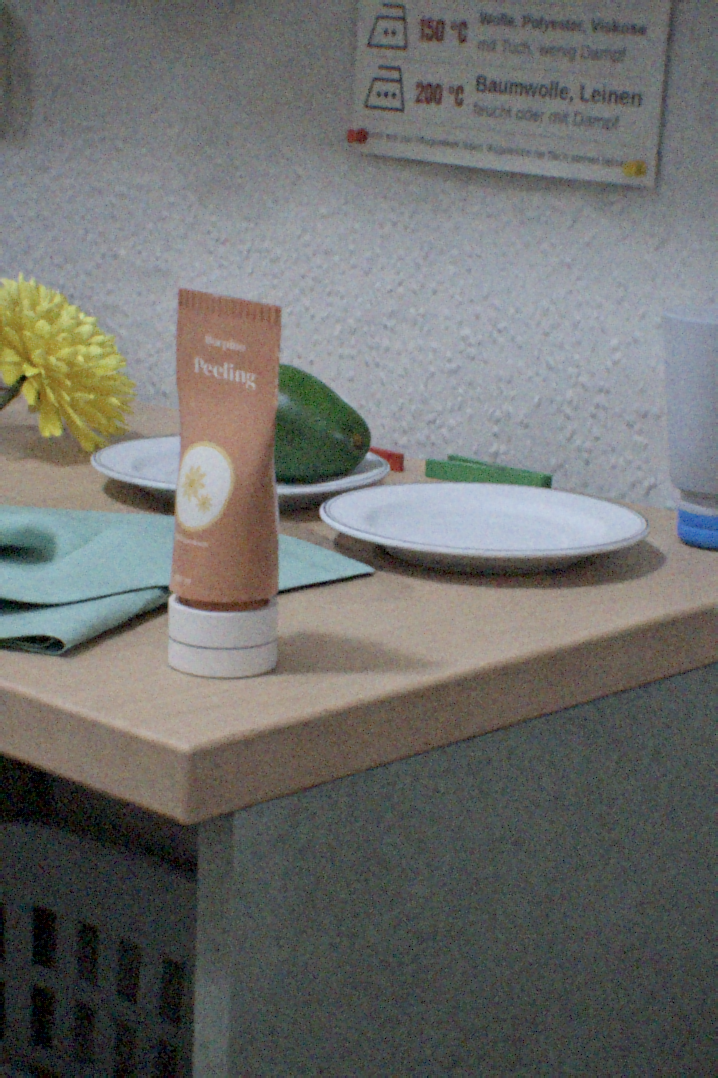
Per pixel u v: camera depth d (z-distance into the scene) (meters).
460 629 0.872
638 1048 0.953
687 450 1.014
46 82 1.428
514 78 1.161
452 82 1.189
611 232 1.138
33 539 0.931
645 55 1.104
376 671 0.810
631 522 1.006
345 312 1.274
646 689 0.908
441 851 0.827
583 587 0.948
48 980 1.434
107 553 0.899
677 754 0.934
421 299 1.233
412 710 0.796
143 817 1.461
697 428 1.007
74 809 1.511
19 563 0.939
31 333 1.160
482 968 0.859
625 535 0.978
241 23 1.300
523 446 1.197
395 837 0.805
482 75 1.175
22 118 1.449
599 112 1.126
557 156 1.146
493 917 0.858
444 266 1.218
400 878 0.812
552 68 1.142
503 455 1.207
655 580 0.966
